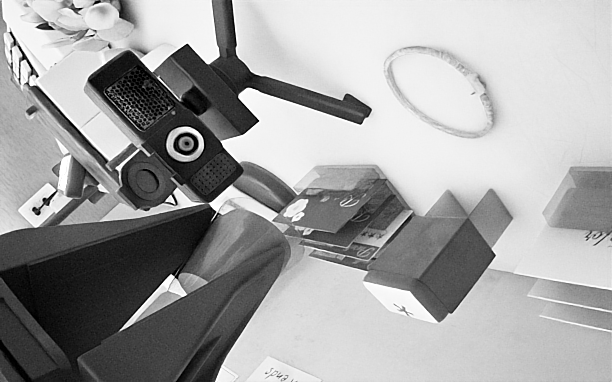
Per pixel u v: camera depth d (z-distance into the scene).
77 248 0.140
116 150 0.495
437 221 0.276
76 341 0.157
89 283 0.150
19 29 0.496
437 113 0.256
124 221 0.157
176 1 0.331
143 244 0.160
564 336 0.262
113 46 0.486
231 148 0.497
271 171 0.476
